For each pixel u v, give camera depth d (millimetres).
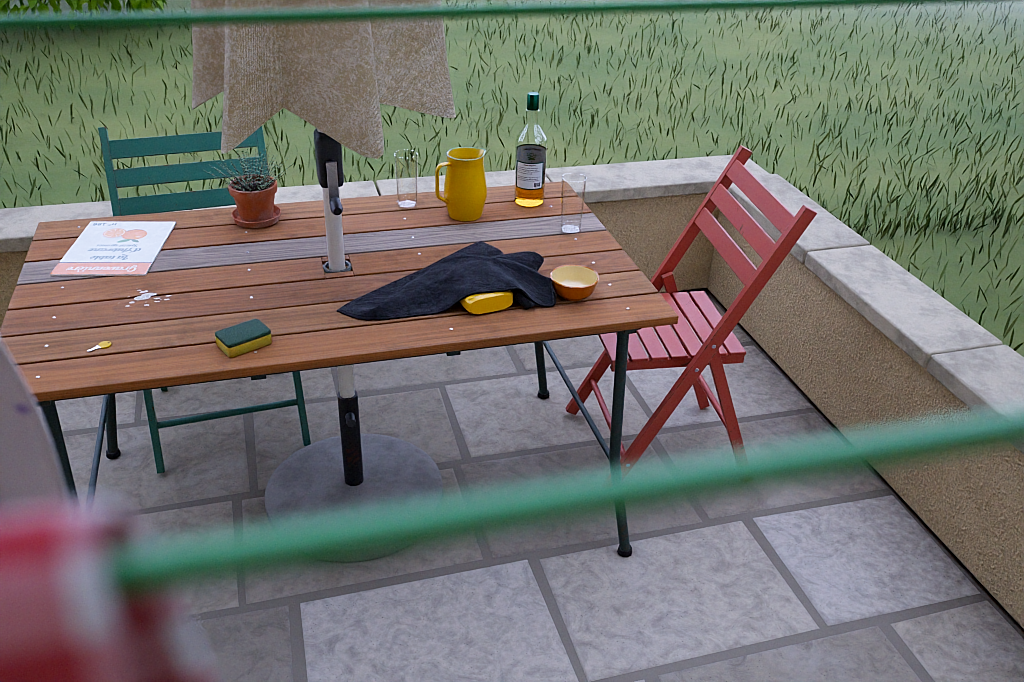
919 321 2587
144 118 5021
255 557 87
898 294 2718
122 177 2559
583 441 2852
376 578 2347
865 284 2764
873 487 2711
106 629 81
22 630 79
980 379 2345
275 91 1799
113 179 2551
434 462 2657
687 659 2167
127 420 2865
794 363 3130
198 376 1804
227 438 2806
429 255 2261
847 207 4296
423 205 2514
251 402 2965
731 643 2208
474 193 2384
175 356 1849
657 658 2162
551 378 3137
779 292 3170
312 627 2209
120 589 84
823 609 2305
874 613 2301
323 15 292
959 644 2228
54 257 2188
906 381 2577
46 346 1862
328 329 1959
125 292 2058
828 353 2929
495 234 2374
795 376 3134
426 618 2243
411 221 2423
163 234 2299
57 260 2176
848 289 2753
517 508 93
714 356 2439
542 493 95
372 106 1746
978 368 2388
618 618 2260
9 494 373
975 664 2179
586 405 3011
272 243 2289
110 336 1903
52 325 1932
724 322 2359
